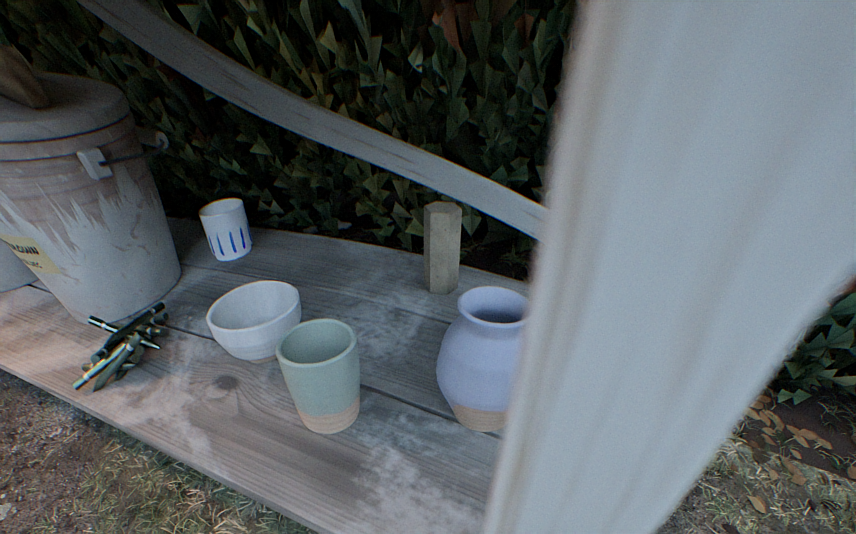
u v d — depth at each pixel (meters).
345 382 0.430
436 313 0.599
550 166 0.750
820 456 0.778
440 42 0.604
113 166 0.477
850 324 0.649
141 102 0.943
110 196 0.490
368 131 0.573
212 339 0.590
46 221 0.472
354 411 0.478
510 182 0.807
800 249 0.058
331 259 0.687
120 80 0.914
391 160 0.599
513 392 0.118
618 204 0.066
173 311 0.626
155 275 0.613
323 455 0.470
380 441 0.480
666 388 0.092
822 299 0.062
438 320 0.596
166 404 0.516
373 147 0.592
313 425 0.472
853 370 0.935
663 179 0.060
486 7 0.581
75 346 0.596
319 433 0.486
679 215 0.063
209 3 0.743
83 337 0.607
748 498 0.720
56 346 0.599
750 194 0.056
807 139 0.050
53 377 0.559
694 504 0.710
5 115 0.415
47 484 0.730
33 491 0.723
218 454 0.473
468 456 0.470
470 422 0.470
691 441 0.099
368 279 0.649
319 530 0.440
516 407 0.121
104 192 0.482
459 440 0.481
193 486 0.722
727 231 0.061
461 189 0.597
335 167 0.893
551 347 0.100
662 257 0.070
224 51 0.786
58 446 0.779
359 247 0.709
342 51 0.702
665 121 0.054
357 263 0.677
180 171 1.051
